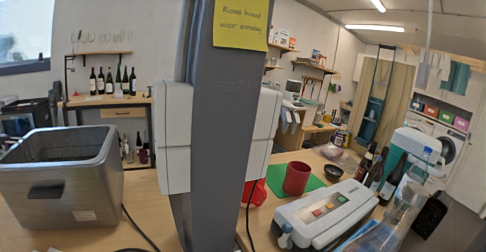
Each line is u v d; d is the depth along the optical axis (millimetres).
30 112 989
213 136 252
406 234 1371
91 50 1420
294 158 861
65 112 1202
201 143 247
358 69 3501
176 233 382
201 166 262
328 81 3311
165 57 1871
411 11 1380
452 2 802
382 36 2777
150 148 1778
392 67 776
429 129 2105
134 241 328
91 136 418
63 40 1195
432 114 2039
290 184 574
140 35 1633
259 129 296
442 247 1076
